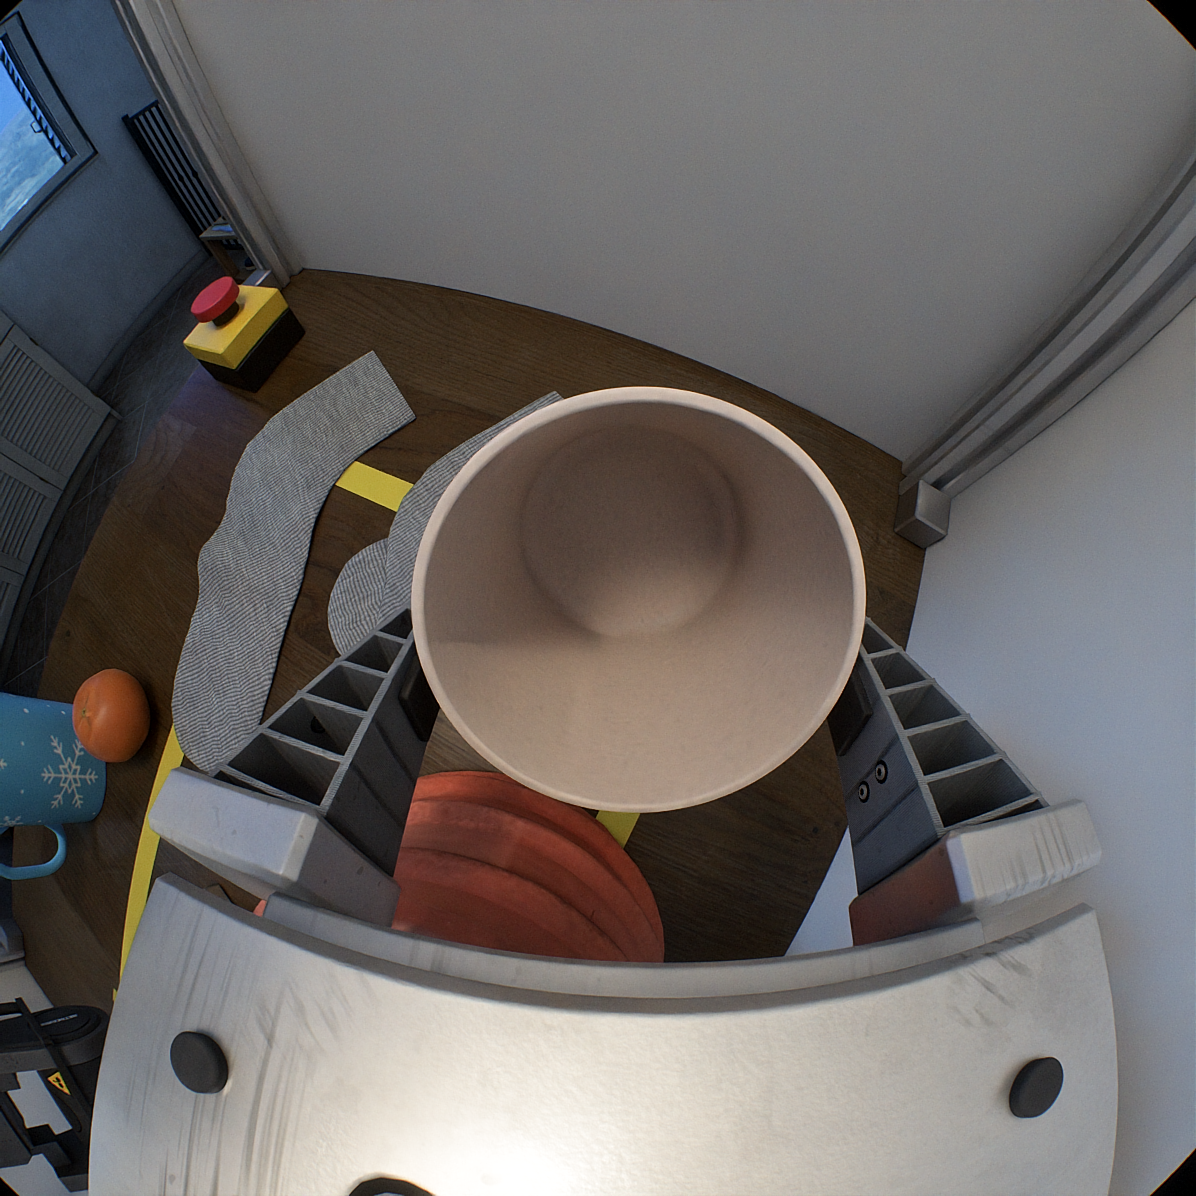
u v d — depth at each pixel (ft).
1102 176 0.164
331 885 0.171
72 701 0.766
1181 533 0.221
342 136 0.609
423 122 0.564
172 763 0.741
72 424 3.510
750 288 0.718
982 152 0.272
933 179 0.356
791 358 0.824
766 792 0.739
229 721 0.760
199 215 4.493
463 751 0.763
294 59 0.392
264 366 0.950
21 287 2.260
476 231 0.825
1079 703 0.335
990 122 0.224
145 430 4.206
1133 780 0.220
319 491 0.879
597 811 0.737
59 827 0.595
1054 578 0.440
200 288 4.951
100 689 0.630
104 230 3.069
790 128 0.401
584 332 0.987
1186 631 0.200
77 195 2.220
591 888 0.455
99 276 3.492
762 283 0.695
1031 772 0.372
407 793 0.266
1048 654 0.415
